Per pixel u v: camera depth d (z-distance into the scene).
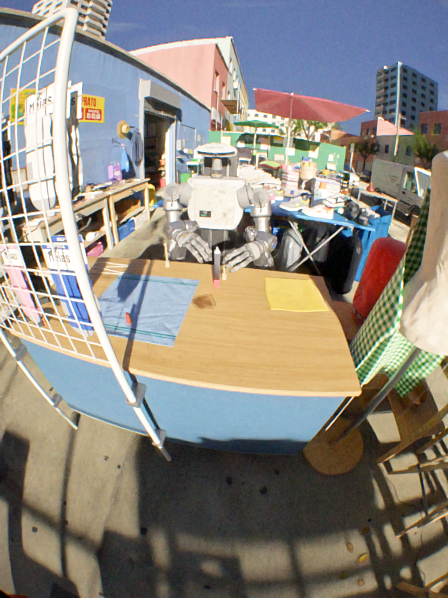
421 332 0.433
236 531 0.637
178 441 0.884
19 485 0.529
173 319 0.725
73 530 0.467
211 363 0.594
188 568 0.454
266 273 1.003
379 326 0.564
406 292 0.492
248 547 0.567
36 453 0.735
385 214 2.123
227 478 0.865
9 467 0.582
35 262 1.960
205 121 8.585
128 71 2.675
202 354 0.617
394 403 0.928
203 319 0.736
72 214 0.287
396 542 0.442
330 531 0.599
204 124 8.538
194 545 0.561
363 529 0.566
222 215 1.221
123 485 0.757
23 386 1.055
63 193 0.260
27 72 0.934
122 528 0.566
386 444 0.955
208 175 1.281
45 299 0.721
